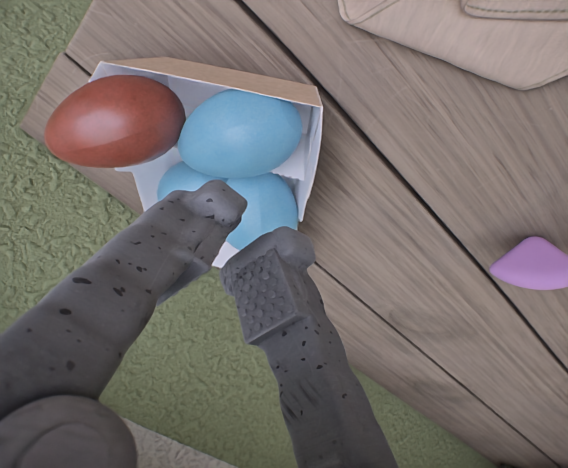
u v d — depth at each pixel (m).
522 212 0.257
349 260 0.363
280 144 0.207
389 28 0.182
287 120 0.204
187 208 0.108
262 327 0.112
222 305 0.471
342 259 0.366
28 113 0.341
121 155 0.208
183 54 0.244
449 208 0.275
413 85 0.213
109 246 0.079
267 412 0.464
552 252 0.247
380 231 0.317
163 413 0.382
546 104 0.197
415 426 0.651
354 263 0.364
